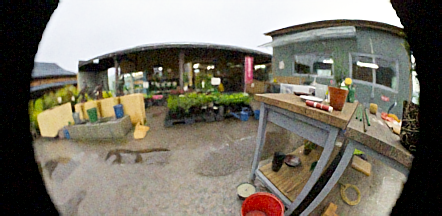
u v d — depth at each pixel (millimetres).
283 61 3730
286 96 713
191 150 1424
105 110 1613
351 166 546
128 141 1416
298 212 496
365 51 933
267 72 10572
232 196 765
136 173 853
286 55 3541
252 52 5797
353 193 287
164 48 4086
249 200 565
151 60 6604
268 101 643
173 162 1152
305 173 711
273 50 4095
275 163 778
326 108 343
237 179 960
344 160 239
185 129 2057
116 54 3145
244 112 2522
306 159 882
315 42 2322
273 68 4303
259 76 10253
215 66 8551
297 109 456
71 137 810
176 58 7293
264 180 749
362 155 572
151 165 1034
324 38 1959
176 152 1350
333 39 1732
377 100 866
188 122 2265
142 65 6418
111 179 630
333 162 904
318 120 380
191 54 7627
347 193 327
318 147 1031
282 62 3786
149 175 882
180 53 4866
